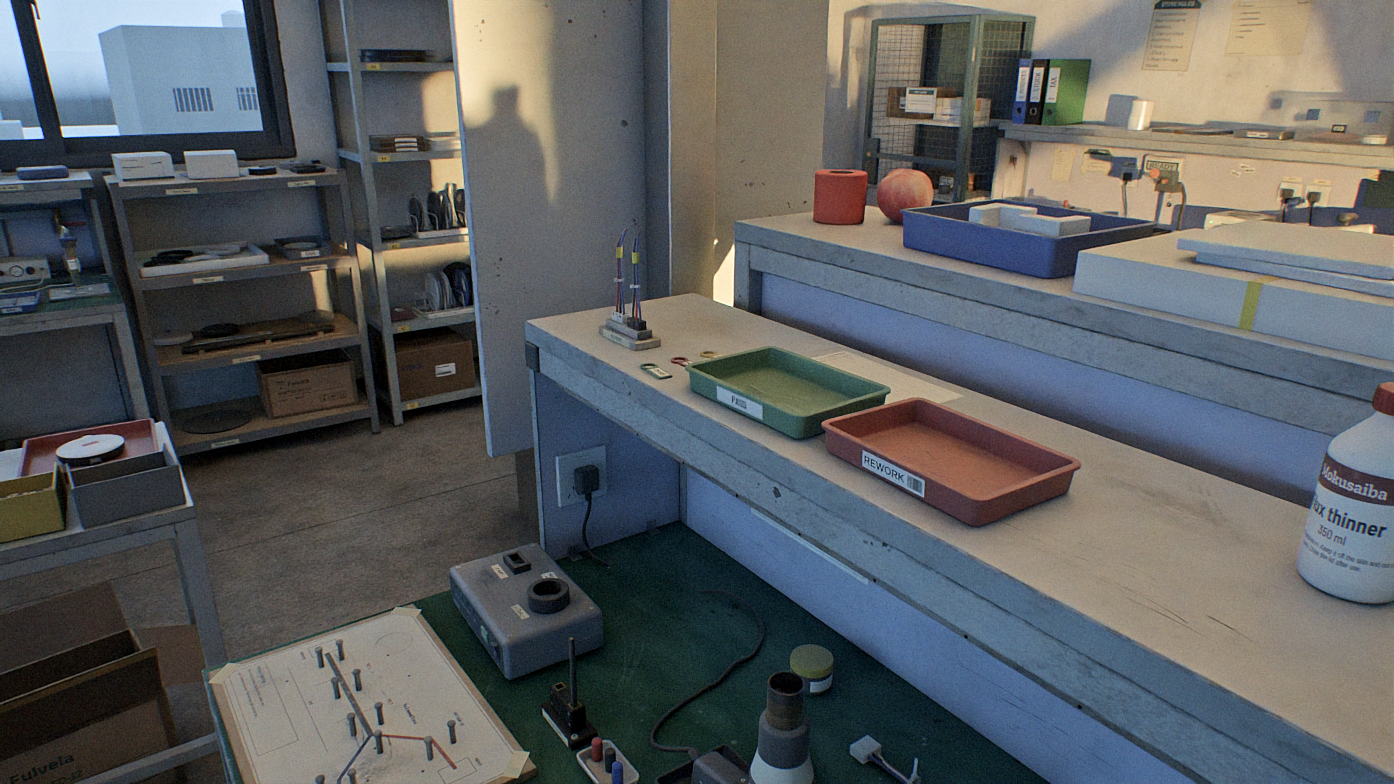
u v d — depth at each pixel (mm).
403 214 4162
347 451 3742
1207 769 558
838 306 1290
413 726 1059
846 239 1259
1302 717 514
